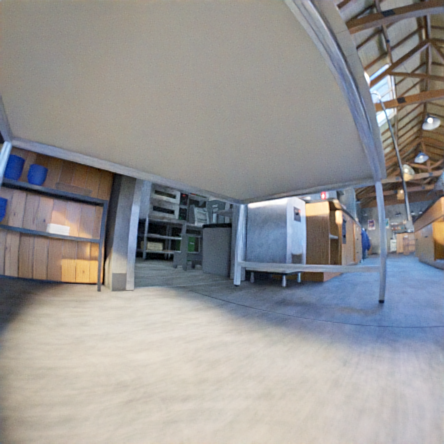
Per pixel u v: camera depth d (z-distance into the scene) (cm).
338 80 38.1
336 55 31.2
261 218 193.6
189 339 58.7
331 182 118.6
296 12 23.7
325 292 132.3
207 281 186.2
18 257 79.2
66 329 46.5
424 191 872.1
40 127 61.3
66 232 93.9
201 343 56.4
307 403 26.1
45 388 19.4
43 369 24.4
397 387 22.1
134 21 28.4
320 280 185.3
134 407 23.6
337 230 225.0
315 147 79.3
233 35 33.7
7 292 55.0
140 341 52.2
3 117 44.7
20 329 34.8
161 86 49.9
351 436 14.7
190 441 17.8
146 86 49.4
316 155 86.2
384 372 29.1
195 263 302.3
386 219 1042.6
